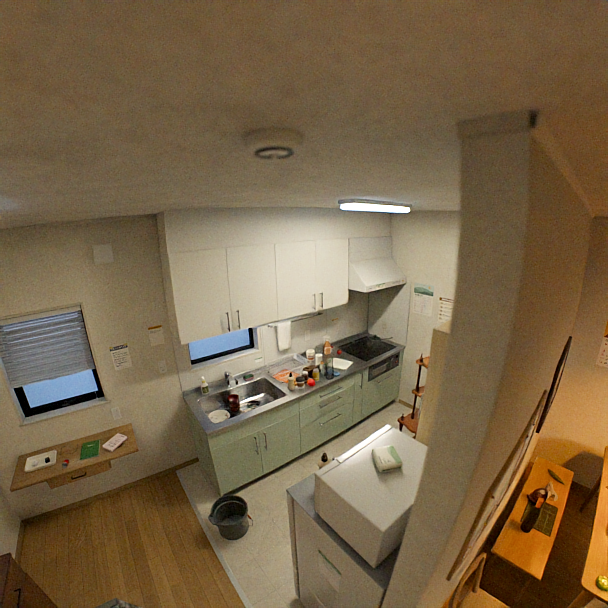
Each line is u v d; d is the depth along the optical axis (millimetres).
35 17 116
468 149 358
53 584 1414
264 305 2547
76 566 1577
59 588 1399
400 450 1112
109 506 2154
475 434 425
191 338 2197
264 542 1960
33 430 1817
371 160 643
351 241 3004
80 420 2048
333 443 3107
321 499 1028
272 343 3112
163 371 2435
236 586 1604
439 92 267
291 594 1561
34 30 126
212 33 170
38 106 222
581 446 2008
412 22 158
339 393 2982
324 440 3011
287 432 2643
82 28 137
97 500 2195
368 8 148
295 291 2721
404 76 239
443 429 476
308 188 1202
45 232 1687
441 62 206
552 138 338
